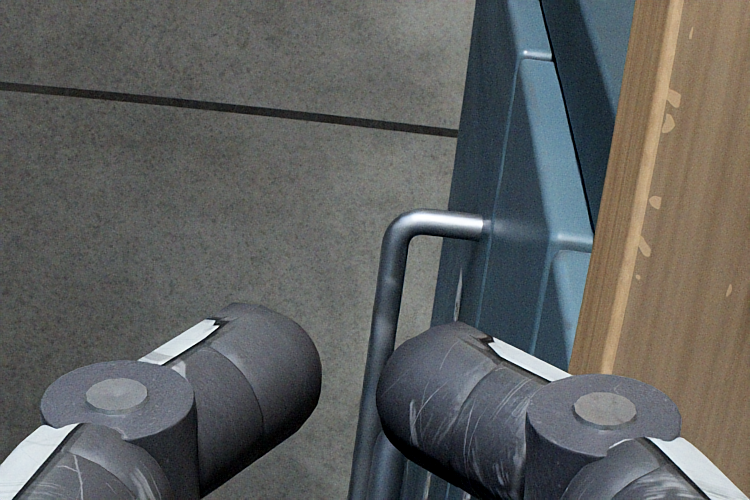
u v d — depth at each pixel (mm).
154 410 174
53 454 167
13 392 1268
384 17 1081
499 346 183
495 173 687
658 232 274
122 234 1188
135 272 1202
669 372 287
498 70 715
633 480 158
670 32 258
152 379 180
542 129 575
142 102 1135
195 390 180
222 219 1172
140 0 1098
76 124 1150
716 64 258
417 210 729
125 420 173
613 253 290
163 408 174
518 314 563
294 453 1261
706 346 284
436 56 1089
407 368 183
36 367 1254
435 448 180
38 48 1126
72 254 1202
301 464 1265
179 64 1118
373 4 1077
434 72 1095
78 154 1162
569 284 477
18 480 164
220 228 1176
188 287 1203
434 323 940
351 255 1172
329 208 1156
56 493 161
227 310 194
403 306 1186
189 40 1108
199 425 178
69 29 1116
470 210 787
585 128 530
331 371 1221
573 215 516
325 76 1108
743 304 279
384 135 1123
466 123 860
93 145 1157
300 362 189
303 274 1185
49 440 170
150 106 1136
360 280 1181
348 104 1115
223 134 1139
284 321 191
